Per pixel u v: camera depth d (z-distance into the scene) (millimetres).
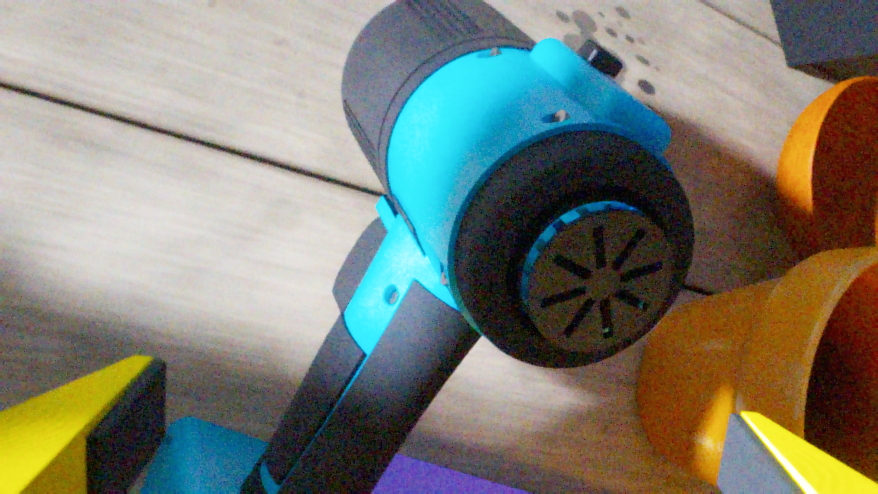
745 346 442
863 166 607
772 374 425
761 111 573
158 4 362
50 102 343
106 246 359
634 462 533
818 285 432
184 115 373
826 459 146
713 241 557
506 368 478
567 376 501
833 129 590
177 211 375
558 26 479
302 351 412
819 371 553
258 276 398
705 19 540
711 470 489
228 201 387
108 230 359
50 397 124
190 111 374
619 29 503
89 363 359
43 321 347
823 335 543
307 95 404
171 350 378
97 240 357
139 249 367
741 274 573
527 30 469
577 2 485
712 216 555
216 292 387
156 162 368
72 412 121
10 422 114
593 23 493
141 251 368
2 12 329
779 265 593
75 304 354
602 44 497
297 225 406
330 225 416
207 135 379
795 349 419
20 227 340
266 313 401
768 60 574
